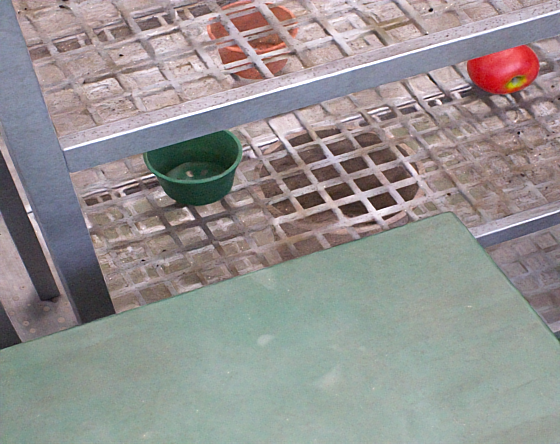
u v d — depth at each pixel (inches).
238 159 49.07
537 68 53.00
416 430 34.53
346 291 37.35
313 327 36.60
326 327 36.60
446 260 37.97
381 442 34.33
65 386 35.54
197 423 34.77
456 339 36.28
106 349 36.26
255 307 37.06
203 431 34.62
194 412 34.98
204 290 37.45
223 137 50.31
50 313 75.53
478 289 37.32
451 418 34.74
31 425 34.81
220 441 34.42
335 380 35.52
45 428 34.75
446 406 34.97
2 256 78.14
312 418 34.81
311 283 37.54
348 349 36.13
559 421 34.63
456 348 36.10
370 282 37.53
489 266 37.82
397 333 36.43
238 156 49.16
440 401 35.07
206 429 34.65
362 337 36.37
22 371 35.86
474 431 34.49
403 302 37.08
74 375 35.76
